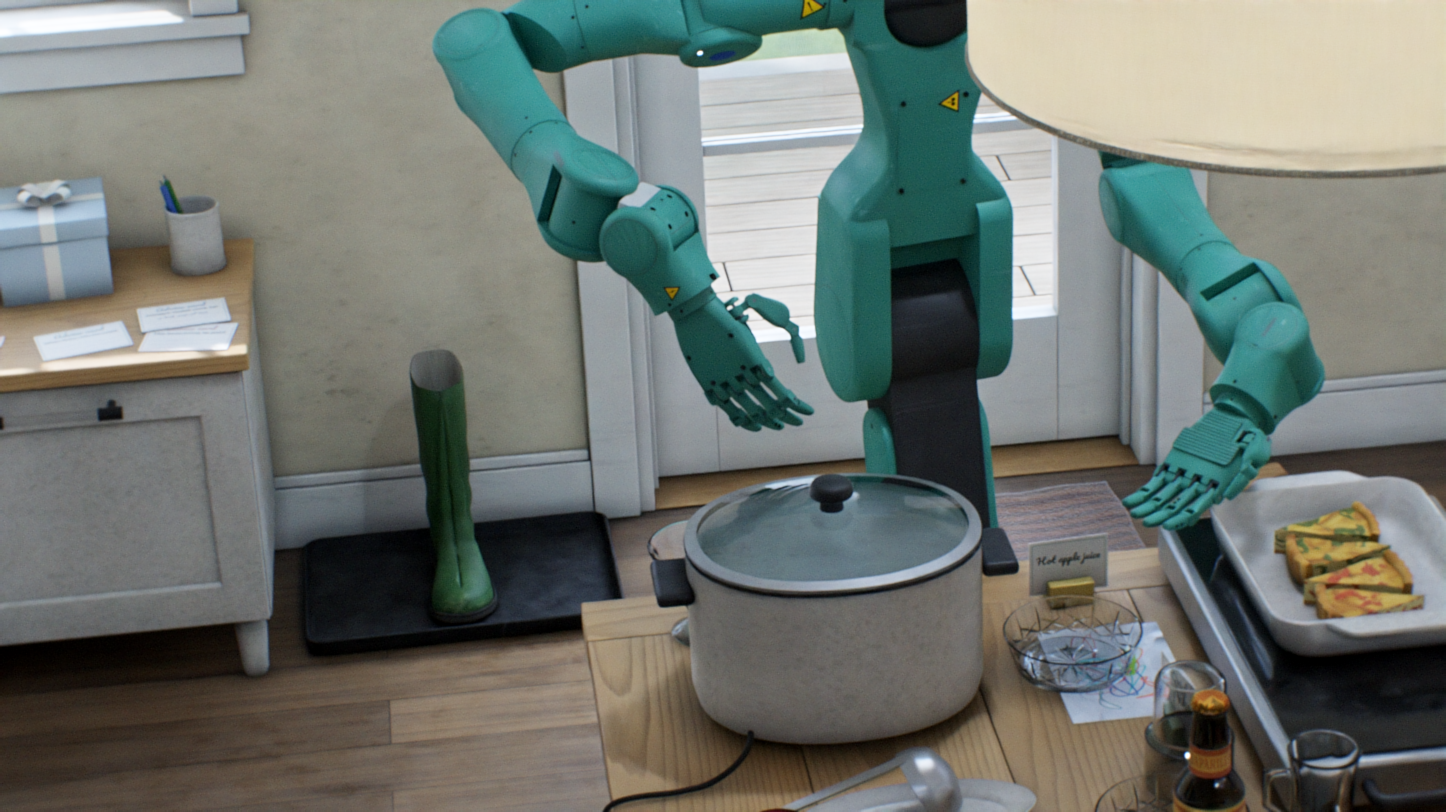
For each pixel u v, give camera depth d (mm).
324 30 4768
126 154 4815
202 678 4743
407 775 4468
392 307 4968
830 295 3655
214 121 4808
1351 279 5136
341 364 4999
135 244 4877
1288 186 5054
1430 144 1882
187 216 4686
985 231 3586
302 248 4910
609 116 4857
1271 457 5236
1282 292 3321
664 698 3158
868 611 2978
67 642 4863
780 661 3003
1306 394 3310
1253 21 1862
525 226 4936
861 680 3009
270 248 4904
